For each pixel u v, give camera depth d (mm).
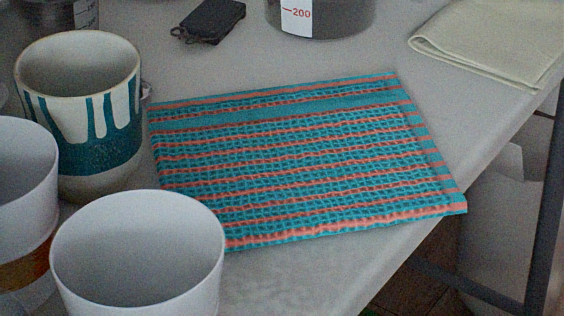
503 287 1525
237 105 818
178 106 815
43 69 718
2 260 609
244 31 915
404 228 719
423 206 720
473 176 790
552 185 1200
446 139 799
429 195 730
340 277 679
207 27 894
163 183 734
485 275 1533
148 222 606
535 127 1553
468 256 1544
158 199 600
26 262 623
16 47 886
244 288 669
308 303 660
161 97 833
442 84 858
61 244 571
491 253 1504
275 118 798
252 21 929
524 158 1590
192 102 819
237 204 718
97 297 607
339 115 804
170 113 807
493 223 1476
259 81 855
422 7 956
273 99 826
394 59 886
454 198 727
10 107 817
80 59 730
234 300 660
